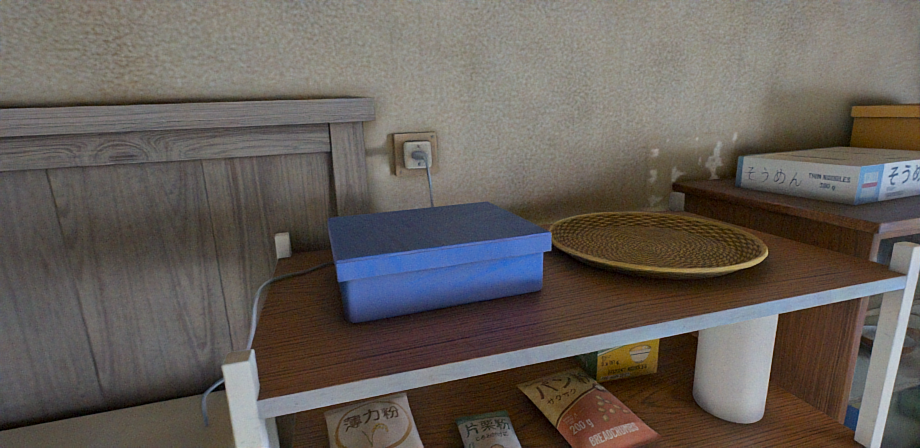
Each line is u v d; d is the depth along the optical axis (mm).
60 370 739
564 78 908
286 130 747
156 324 764
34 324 714
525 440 684
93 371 753
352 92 801
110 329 746
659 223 831
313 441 699
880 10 1101
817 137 1134
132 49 697
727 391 697
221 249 767
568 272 634
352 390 396
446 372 418
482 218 628
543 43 880
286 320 519
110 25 682
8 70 661
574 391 723
